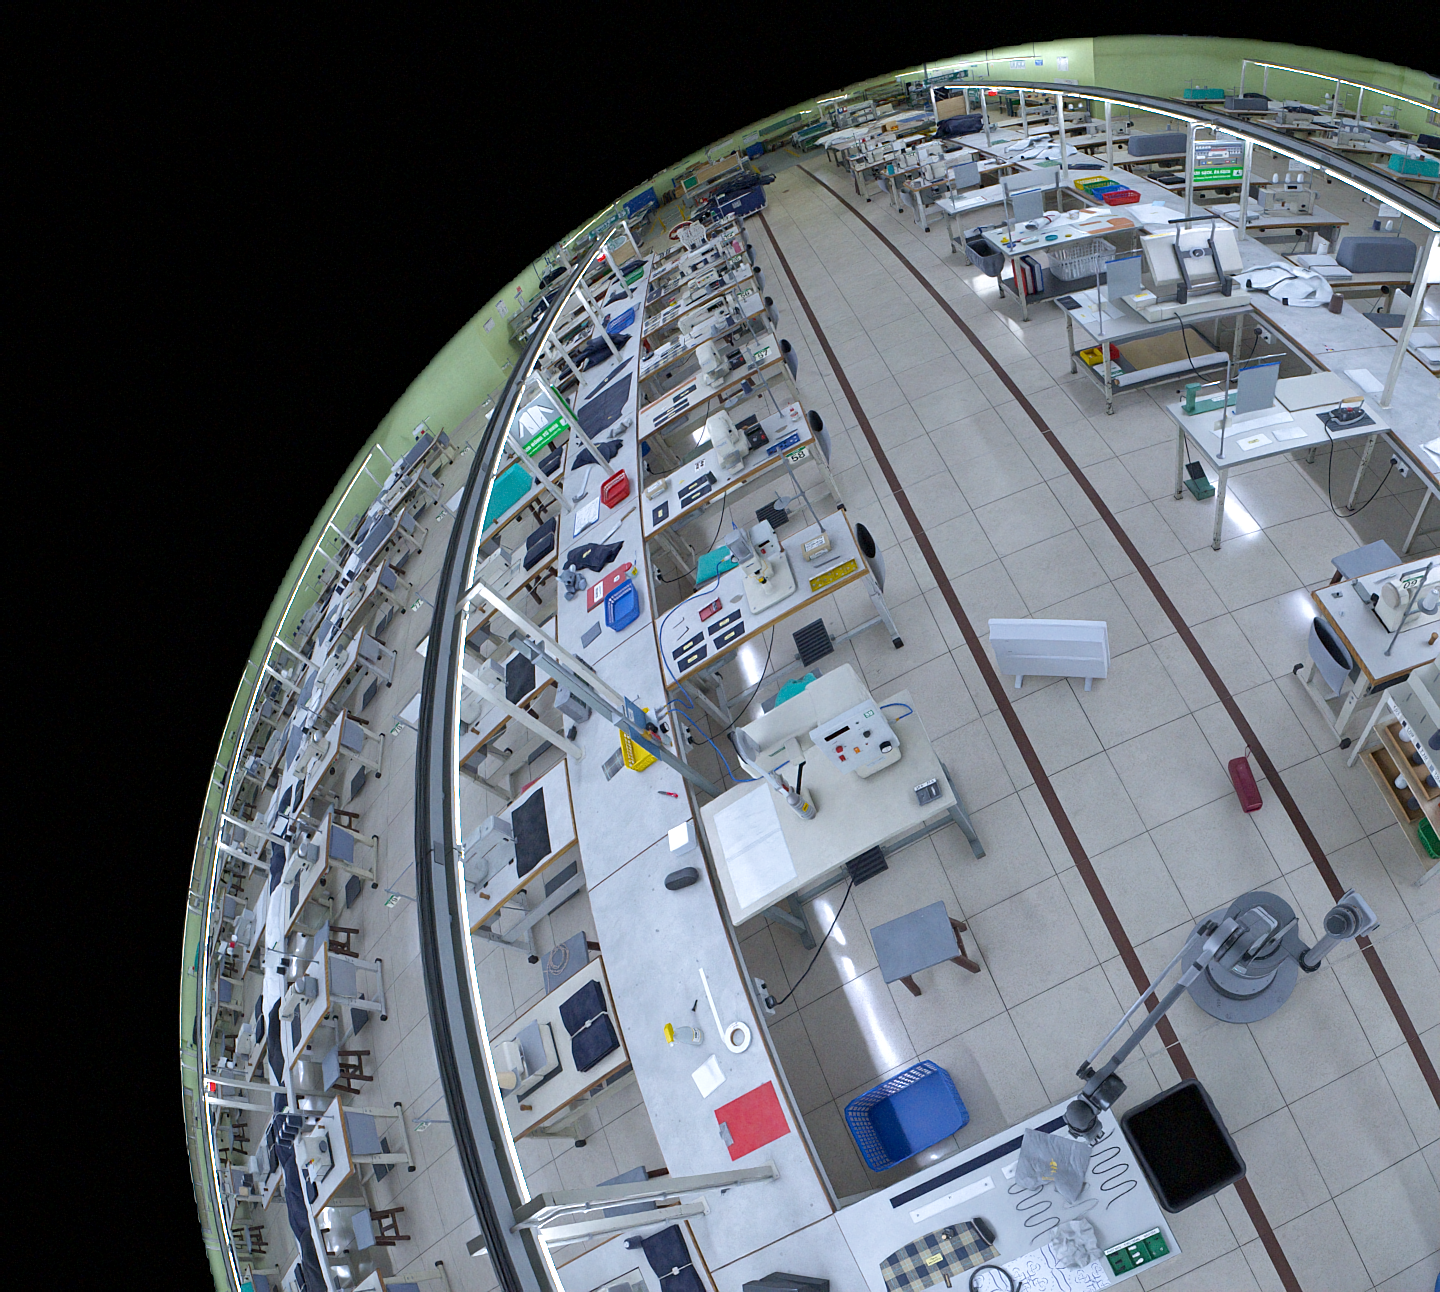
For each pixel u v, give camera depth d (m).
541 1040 2.824
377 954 3.768
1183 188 3.765
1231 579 3.984
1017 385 4.201
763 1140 2.902
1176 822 3.818
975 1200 2.835
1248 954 2.189
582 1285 2.823
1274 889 3.782
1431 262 2.179
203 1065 1.575
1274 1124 3.660
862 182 4.392
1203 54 3.076
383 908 3.808
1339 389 3.296
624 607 3.205
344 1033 3.699
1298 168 3.186
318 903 3.581
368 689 3.981
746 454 3.312
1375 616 3.157
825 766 3.045
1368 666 3.126
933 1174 2.845
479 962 3.753
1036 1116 2.870
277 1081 2.867
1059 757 3.858
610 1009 2.963
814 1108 3.665
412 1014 3.716
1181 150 3.875
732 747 3.882
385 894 3.821
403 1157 3.496
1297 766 3.854
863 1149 3.410
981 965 3.742
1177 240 2.872
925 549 4.020
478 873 2.974
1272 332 3.531
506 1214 1.475
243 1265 3.335
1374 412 3.293
